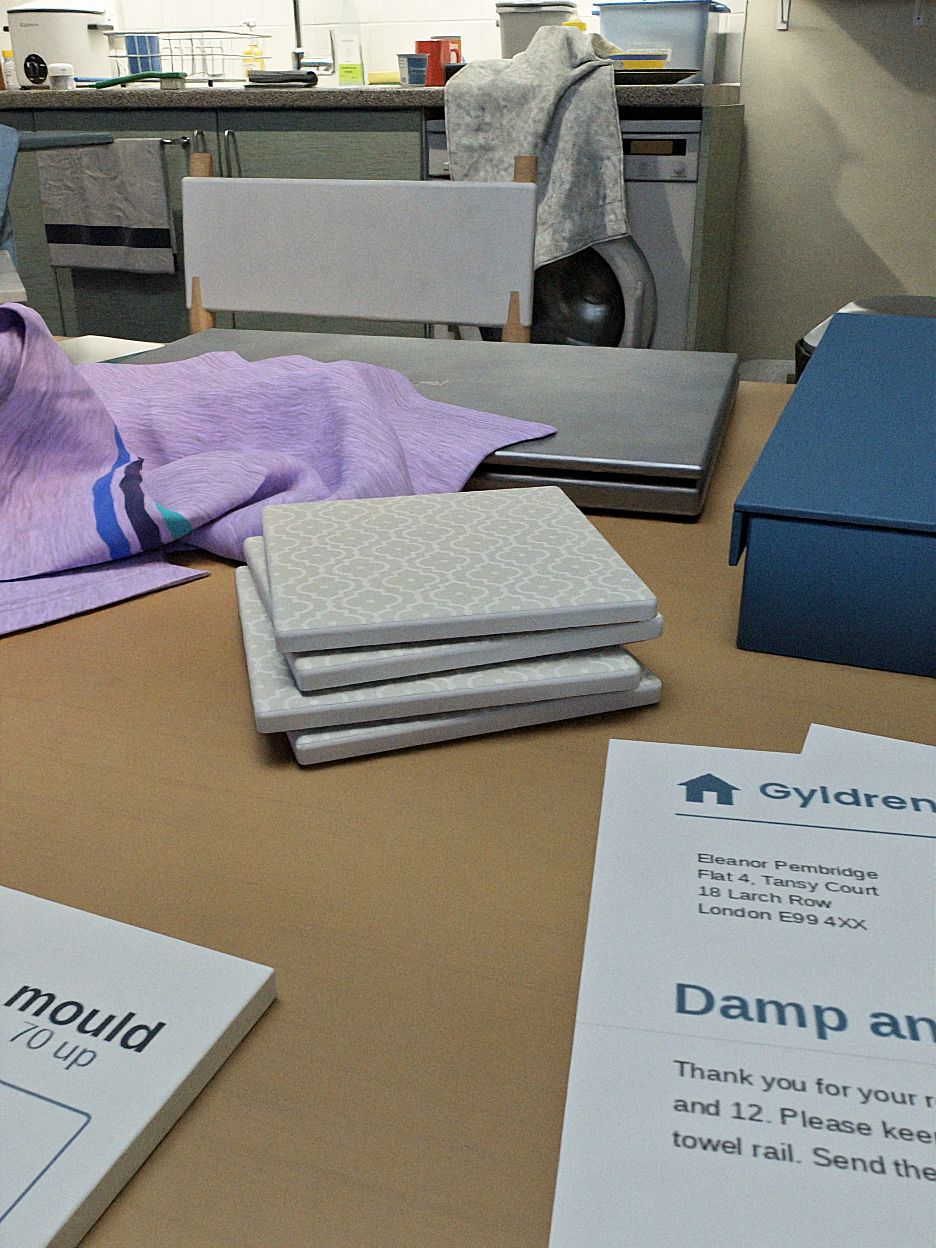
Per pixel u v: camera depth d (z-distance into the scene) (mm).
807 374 479
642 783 271
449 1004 212
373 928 232
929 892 233
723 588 390
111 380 543
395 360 617
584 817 267
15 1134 177
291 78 2559
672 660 341
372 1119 188
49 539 402
